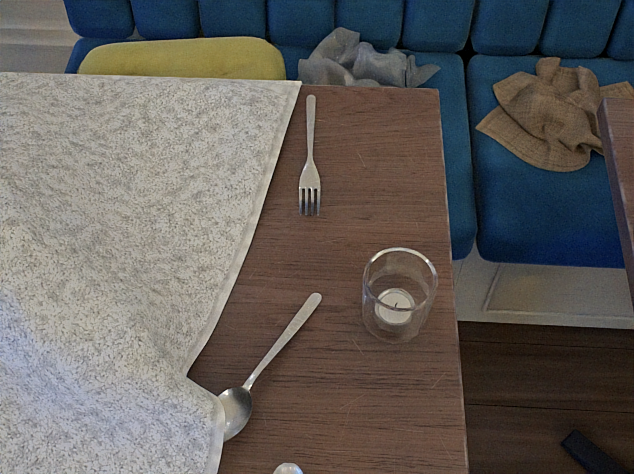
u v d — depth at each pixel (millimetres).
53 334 602
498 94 1285
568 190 1170
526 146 1222
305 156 854
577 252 1148
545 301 1399
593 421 1435
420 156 855
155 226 760
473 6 1290
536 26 1295
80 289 629
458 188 1171
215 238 774
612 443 1410
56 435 637
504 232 1131
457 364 705
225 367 701
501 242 1139
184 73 1221
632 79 1317
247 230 785
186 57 1241
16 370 613
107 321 617
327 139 869
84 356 599
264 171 816
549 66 1306
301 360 706
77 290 627
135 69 1242
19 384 624
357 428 668
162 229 759
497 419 1435
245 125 851
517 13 1275
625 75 1323
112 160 799
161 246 745
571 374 1491
